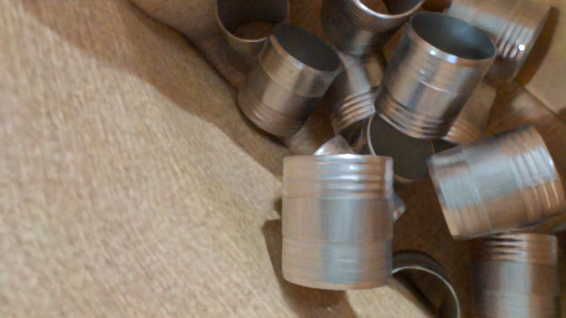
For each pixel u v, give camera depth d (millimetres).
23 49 182
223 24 382
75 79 207
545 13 308
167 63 315
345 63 346
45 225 166
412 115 293
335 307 272
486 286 321
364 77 341
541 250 312
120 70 238
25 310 138
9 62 174
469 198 263
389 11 351
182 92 313
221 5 362
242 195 286
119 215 202
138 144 229
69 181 185
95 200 194
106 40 236
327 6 319
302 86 318
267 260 254
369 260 214
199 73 354
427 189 392
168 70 309
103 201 197
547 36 351
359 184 213
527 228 310
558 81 363
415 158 344
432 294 363
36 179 170
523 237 314
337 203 212
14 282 142
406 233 382
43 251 159
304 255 218
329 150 280
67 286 158
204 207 244
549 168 248
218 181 271
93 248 180
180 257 215
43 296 147
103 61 228
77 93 206
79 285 163
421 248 379
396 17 282
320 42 352
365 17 286
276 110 332
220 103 348
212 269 222
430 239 385
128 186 214
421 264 309
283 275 235
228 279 224
